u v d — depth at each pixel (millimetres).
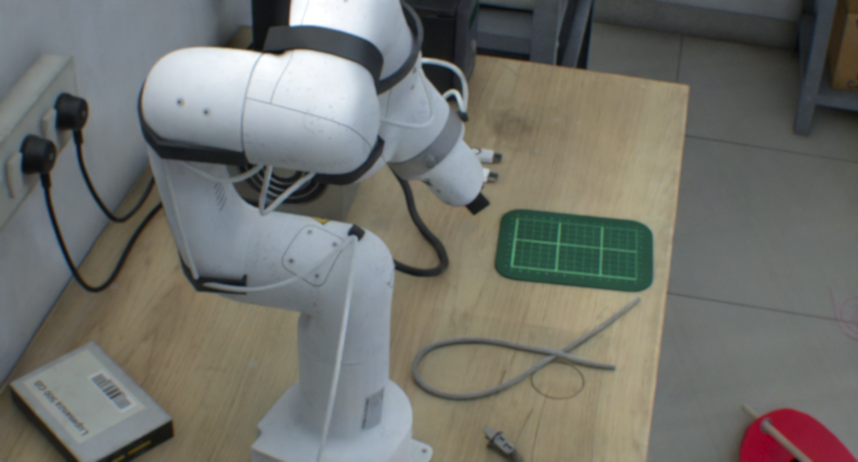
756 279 2795
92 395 1309
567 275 1517
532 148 1722
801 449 2385
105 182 1554
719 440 2424
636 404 1361
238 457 1288
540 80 1855
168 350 1403
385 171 1672
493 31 2001
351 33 941
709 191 3042
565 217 1603
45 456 1277
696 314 2702
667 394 2517
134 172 1641
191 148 954
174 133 955
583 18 2709
